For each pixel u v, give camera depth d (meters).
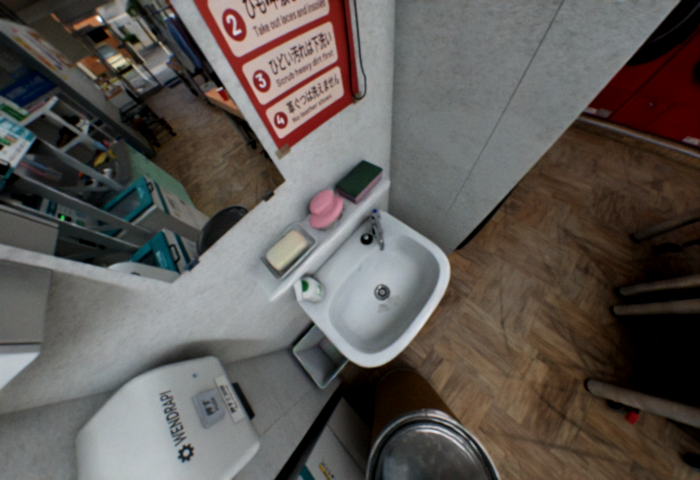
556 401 0.888
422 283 0.688
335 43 0.245
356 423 0.879
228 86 0.191
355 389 1.103
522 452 0.823
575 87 0.204
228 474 0.229
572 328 1.026
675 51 1.090
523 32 0.203
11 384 0.174
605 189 1.399
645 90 1.317
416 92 0.363
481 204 0.455
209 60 0.167
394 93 0.400
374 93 0.364
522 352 1.028
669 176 1.337
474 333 1.129
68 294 0.180
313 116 0.295
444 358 1.098
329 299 0.600
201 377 0.318
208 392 0.300
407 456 0.493
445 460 0.473
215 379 0.335
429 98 0.354
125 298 0.231
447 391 1.015
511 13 0.198
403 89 0.378
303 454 0.623
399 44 0.314
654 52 1.137
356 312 0.692
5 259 0.132
